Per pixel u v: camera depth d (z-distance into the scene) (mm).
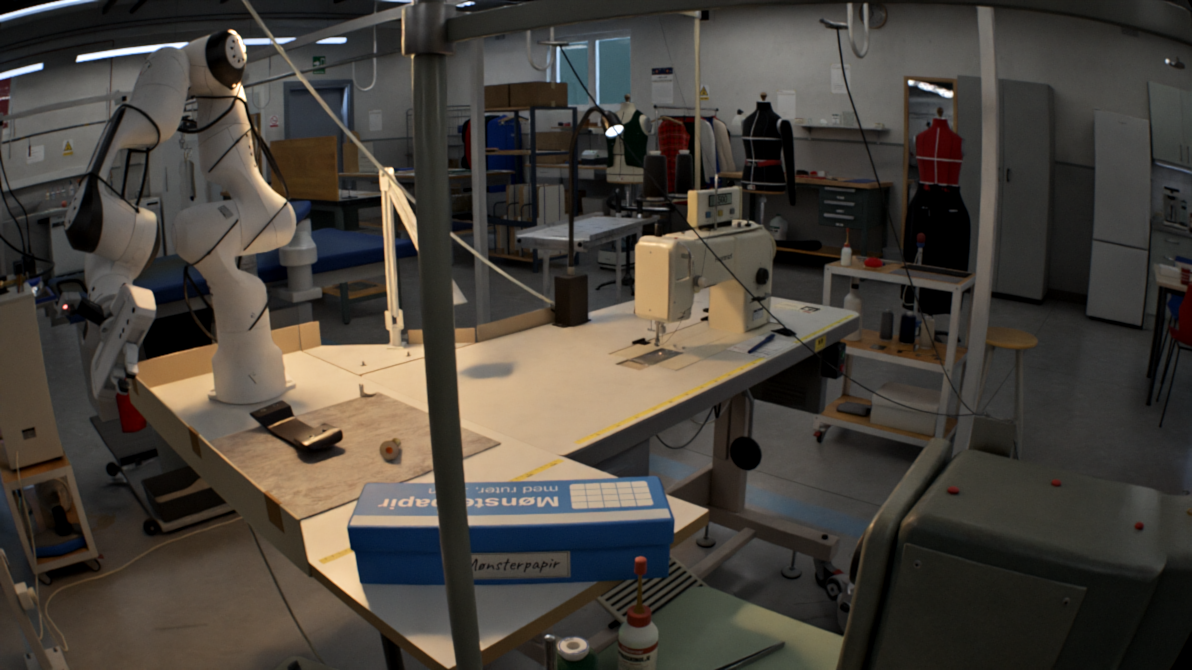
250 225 1320
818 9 7011
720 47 7883
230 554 2323
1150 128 4878
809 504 2711
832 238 7479
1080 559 349
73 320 2006
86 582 1984
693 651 811
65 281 975
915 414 2958
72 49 6716
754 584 2221
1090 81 5246
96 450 3041
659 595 1910
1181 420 3054
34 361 1888
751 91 7754
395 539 795
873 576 446
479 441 1211
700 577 2071
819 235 7572
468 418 1317
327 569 836
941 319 5327
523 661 1885
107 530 2352
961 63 6143
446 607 775
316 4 9226
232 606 2028
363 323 5377
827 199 6758
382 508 832
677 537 939
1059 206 5778
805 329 1862
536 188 6947
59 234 6752
